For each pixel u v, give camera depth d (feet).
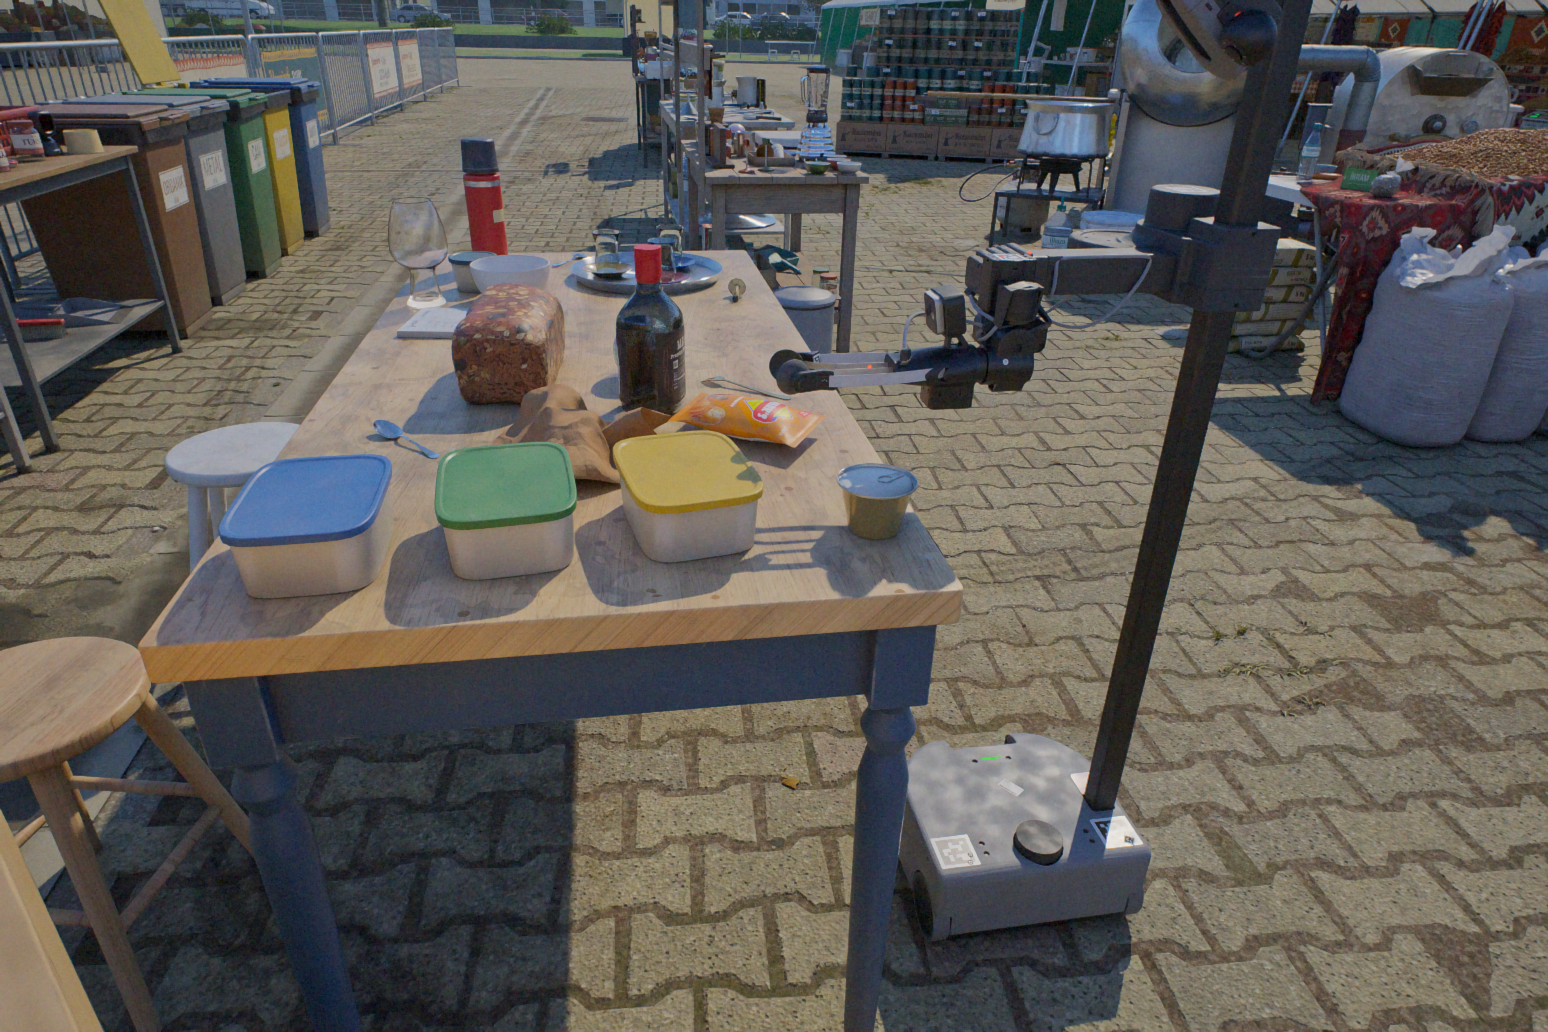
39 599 7.519
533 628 2.879
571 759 6.024
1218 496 9.673
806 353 3.567
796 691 3.317
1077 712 6.549
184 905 4.973
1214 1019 4.521
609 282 6.555
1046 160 19.371
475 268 6.064
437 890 5.089
